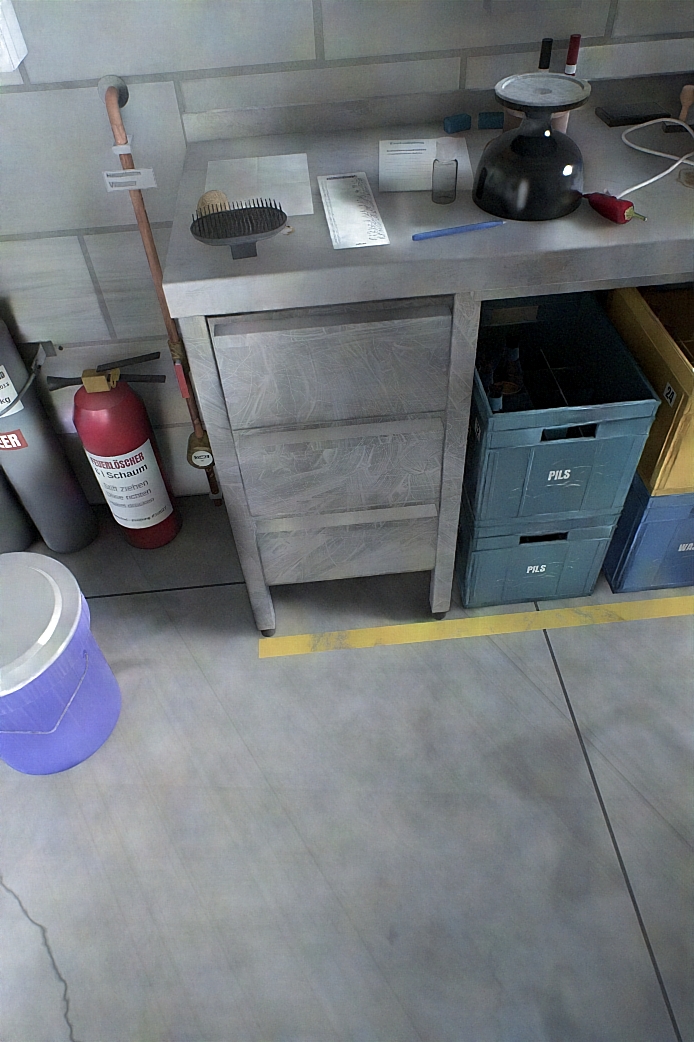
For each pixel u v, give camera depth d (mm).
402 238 971
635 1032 1086
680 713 1434
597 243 935
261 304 951
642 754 1380
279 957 1176
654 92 1263
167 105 1225
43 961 1189
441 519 1354
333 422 1153
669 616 1593
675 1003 1108
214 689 1523
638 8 1178
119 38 1147
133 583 1731
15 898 1258
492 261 935
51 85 1188
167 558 1781
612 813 1308
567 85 939
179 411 1713
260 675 1540
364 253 947
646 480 1396
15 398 1463
